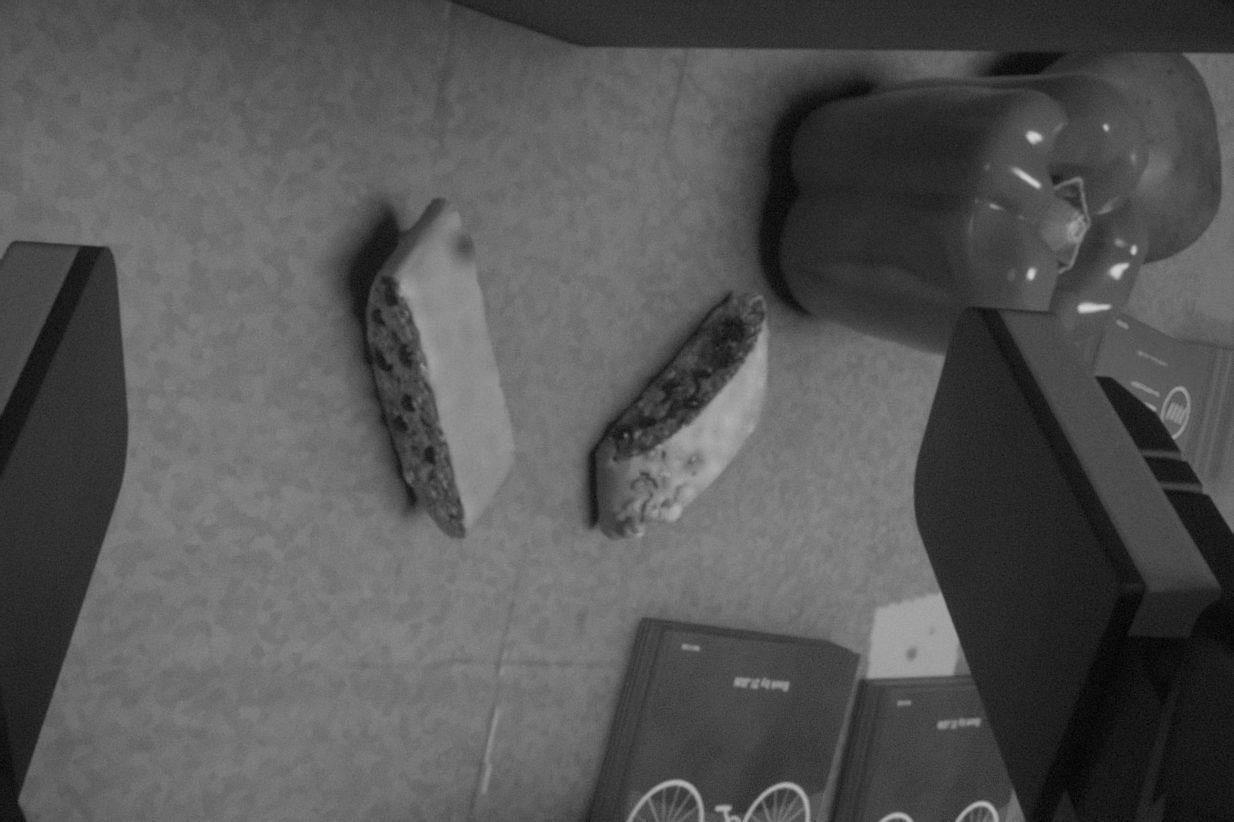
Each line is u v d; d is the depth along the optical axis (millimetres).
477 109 410
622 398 465
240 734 399
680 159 462
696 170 467
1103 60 518
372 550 415
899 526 569
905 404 557
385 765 432
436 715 441
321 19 375
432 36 397
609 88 439
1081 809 101
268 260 378
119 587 369
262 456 388
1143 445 114
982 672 115
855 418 540
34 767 363
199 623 385
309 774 415
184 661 384
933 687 583
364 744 426
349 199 390
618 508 453
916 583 583
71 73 338
